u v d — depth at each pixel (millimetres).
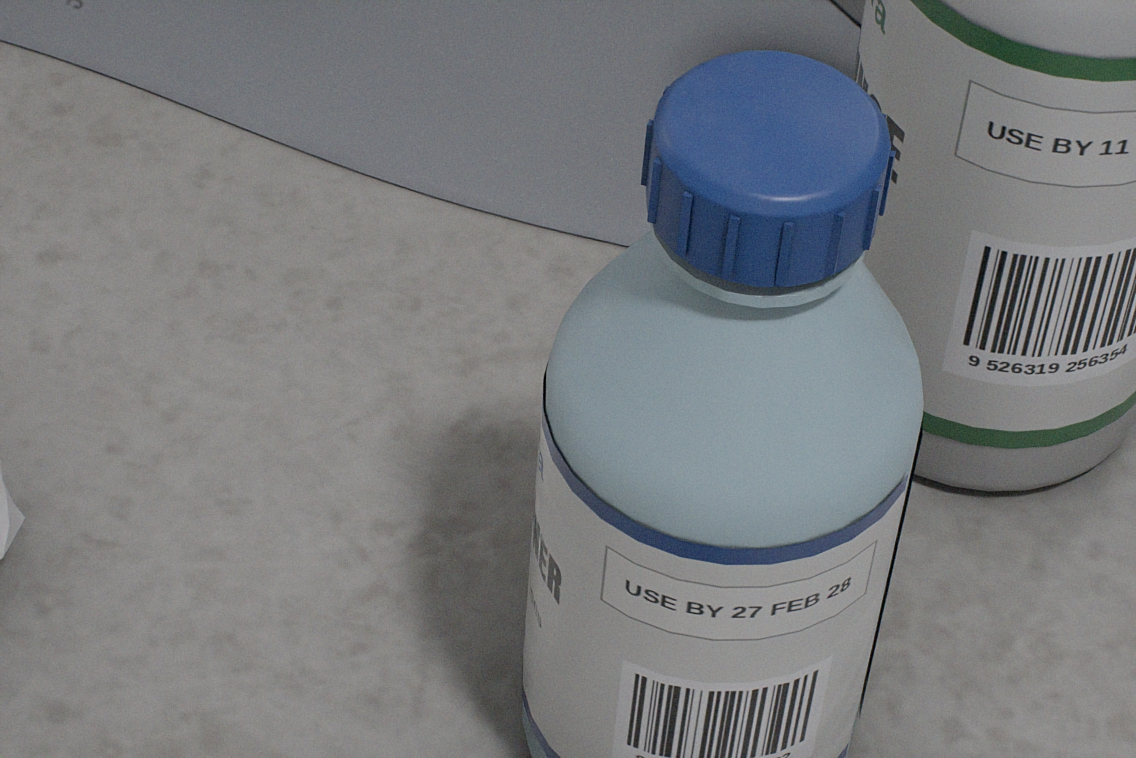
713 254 387
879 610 451
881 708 496
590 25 604
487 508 520
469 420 533
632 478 410
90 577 505
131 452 524
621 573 423
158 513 516
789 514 409
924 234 486
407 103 586
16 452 523
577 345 418
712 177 381
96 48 592
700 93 391
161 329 544
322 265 557
